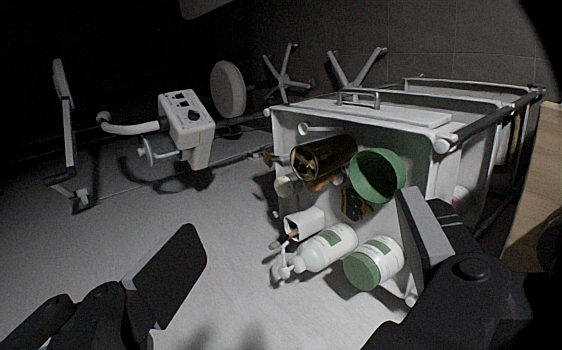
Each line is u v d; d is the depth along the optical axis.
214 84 1.665
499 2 0.789
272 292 0.729
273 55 1.937
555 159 0.238
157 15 3.733
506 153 0.795
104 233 1.089
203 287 0.773
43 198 1.487
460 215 0.656
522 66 0.804
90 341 0.053
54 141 2.922
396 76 1.239
